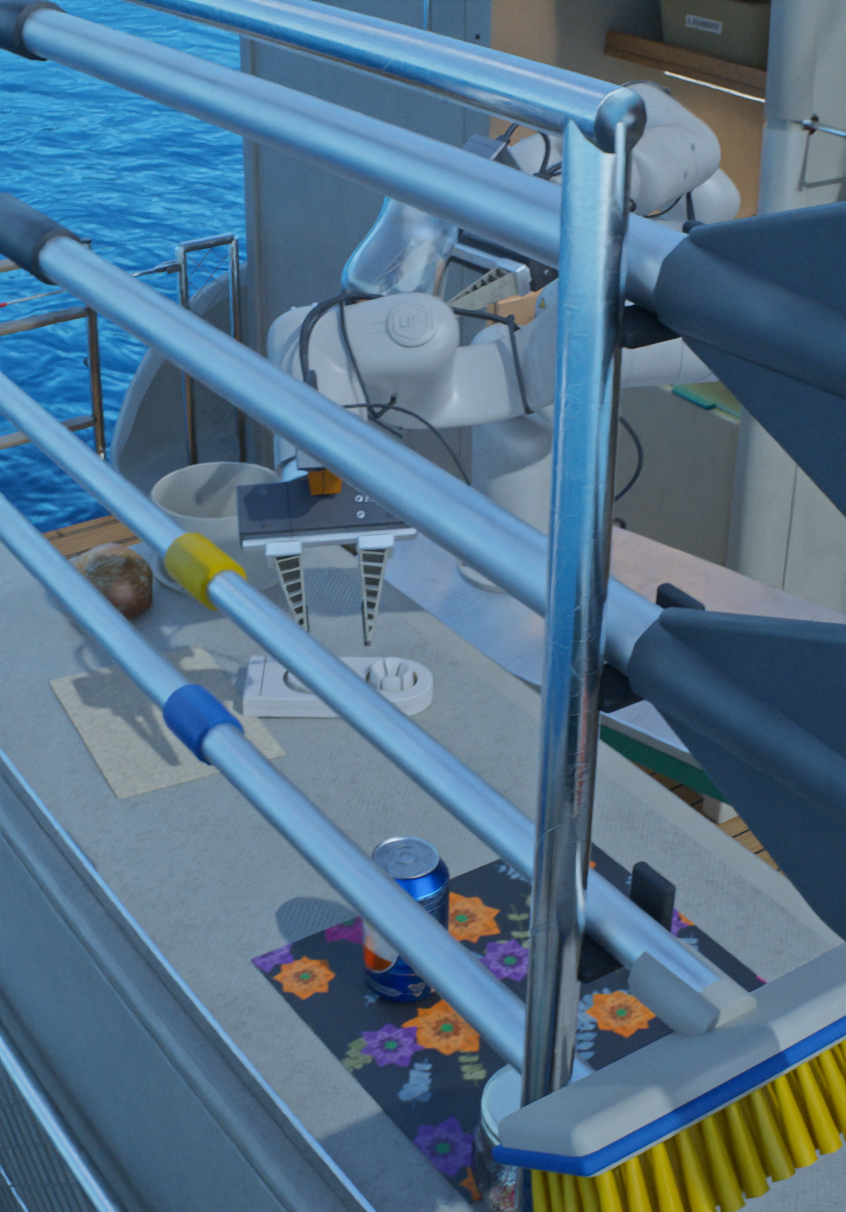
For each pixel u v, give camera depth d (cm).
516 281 150.1
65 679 164.2
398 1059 120.0
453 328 133.7
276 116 81.4
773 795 64.9
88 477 118.5
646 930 76.0
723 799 175.7
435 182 71.4
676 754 177.6
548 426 190.4
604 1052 120.5
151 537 111.1
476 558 76.8
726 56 287.9
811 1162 68.7
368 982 125.1
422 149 72.9
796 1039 69.3
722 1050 68.2
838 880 62.9
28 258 114.5
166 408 426.6
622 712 182.8
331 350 133.8
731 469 274.7
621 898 78.1
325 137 78.0
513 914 134.2
